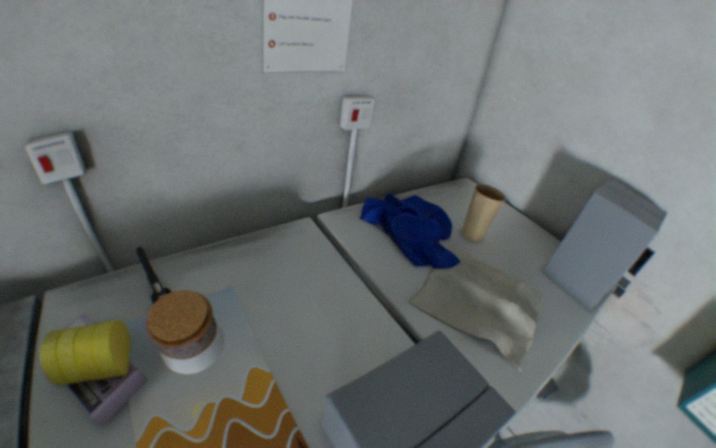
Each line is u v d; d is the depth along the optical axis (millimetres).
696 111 497
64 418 335
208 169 662
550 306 658
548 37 751
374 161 947
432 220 785
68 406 350
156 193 620
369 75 744
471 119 1088
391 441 298
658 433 690
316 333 543
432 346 403
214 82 555
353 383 349
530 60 825
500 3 807
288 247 716
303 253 707
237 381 447
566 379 987
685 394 533
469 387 357
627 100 631
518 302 653
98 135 480
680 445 624
